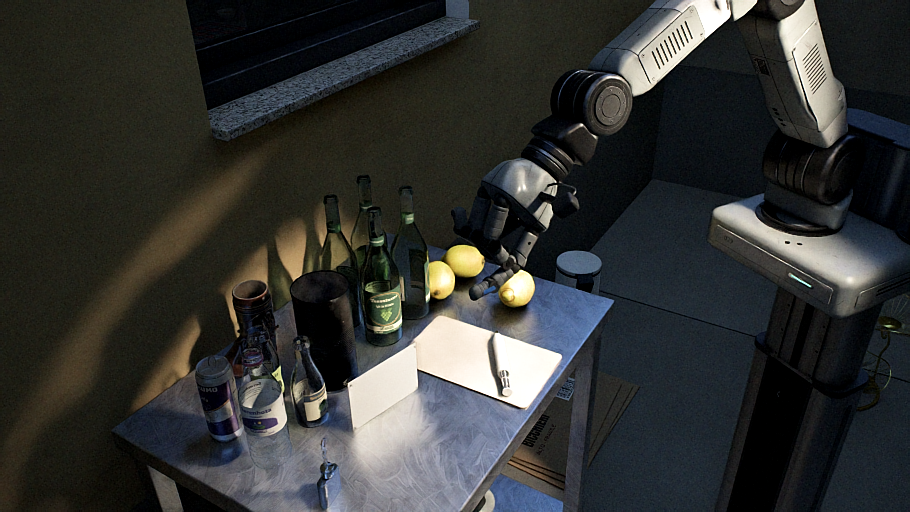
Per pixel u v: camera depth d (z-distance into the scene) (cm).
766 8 90.0
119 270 119.7
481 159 220.5
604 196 336.3
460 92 199.3
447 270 152.8
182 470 115.9
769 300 300.3
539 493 192.2
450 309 152.2
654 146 389.3
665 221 359.9
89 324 117.5
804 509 159.5
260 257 147.9
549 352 138.8
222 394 115.2
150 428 124.1
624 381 258.1
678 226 355.3
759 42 99.1
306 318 122.3
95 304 117.5
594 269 271.8
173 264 129.1
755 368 158.2
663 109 380.9
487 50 206.1
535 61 235.0
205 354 141.7
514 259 85.3
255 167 140.1
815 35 98.7
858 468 223.1
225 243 138.6
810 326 142.7
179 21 117.1
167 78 117.9
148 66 114.4
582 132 83.1
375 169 174.4
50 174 105.3
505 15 209.7
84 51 104.8
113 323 121.4
